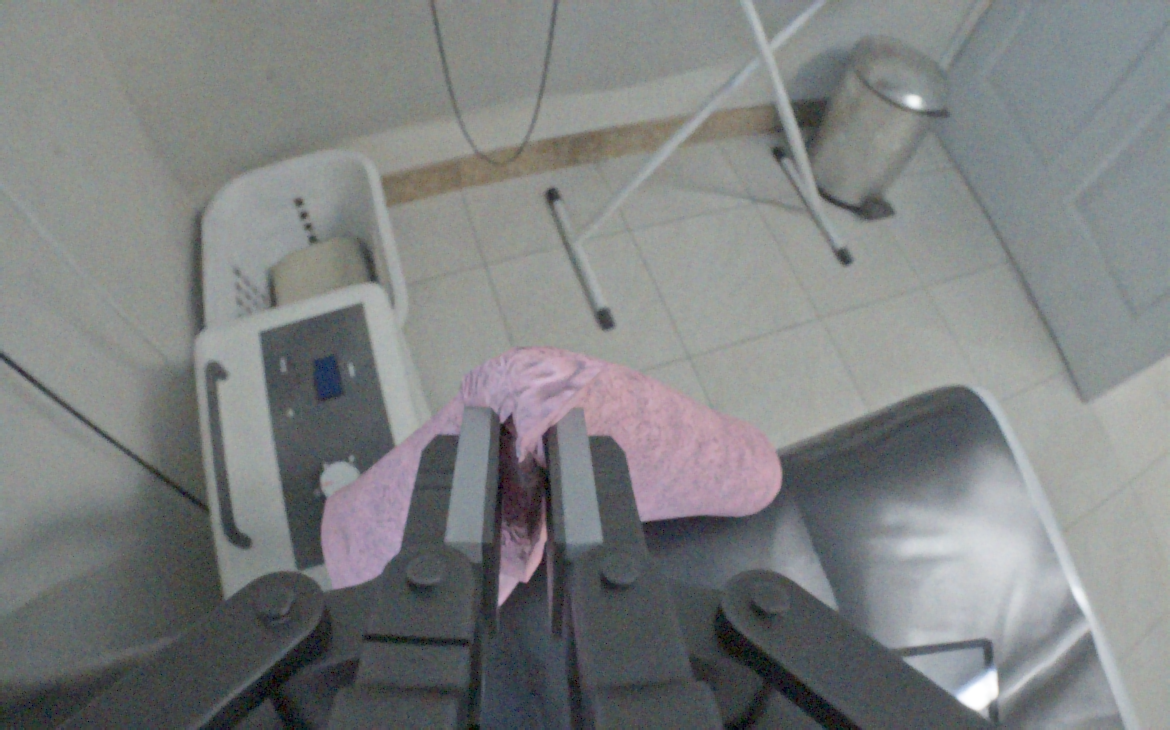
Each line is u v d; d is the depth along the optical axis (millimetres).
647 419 155
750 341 1277
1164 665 1026
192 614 706
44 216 568
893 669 64
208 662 59
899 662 65
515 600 220
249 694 58
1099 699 219
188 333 974
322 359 610
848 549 240
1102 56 1047
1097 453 1245
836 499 248
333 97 1040
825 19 1254
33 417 488
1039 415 1273
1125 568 1123
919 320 1348
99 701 52
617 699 56
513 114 1245
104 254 711
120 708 52
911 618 231
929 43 1418
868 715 59
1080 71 1117
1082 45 1090
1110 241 1152
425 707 54
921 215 1497
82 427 576
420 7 944
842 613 231
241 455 562
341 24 915
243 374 598
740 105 1447
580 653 67
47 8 593
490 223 1345
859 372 1271
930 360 1304
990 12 1320
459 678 62
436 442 107
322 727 72
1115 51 1011
